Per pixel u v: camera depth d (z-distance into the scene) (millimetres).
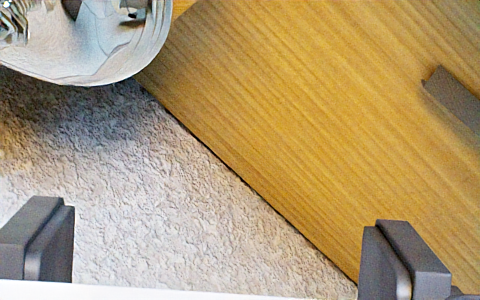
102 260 486
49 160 488
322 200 547
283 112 515
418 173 513
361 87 489
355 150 516
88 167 500
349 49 477
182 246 519
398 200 529
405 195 526
